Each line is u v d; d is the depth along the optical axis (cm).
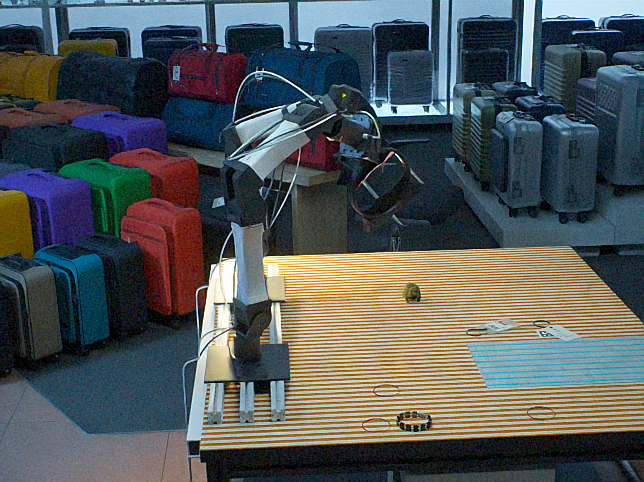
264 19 883.9
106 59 601.8
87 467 339.8
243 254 225.6
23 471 338.0
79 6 802.7
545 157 548.3
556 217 548.3
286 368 231.9
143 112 581.7
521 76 914.6
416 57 838.3
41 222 436.4
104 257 426.8
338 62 490.9
